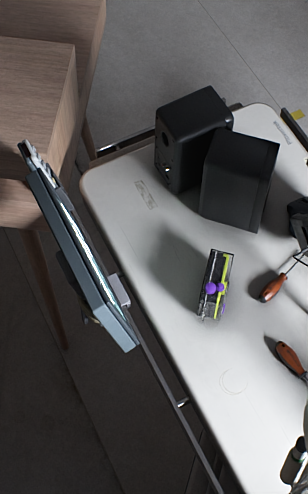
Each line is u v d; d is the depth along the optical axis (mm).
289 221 1535
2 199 1626
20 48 1640
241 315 1431
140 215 1549
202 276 1475
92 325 2307
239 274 1479
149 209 1557
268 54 2949
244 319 1426
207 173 1420
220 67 2906
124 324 1256
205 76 2878
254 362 1380
